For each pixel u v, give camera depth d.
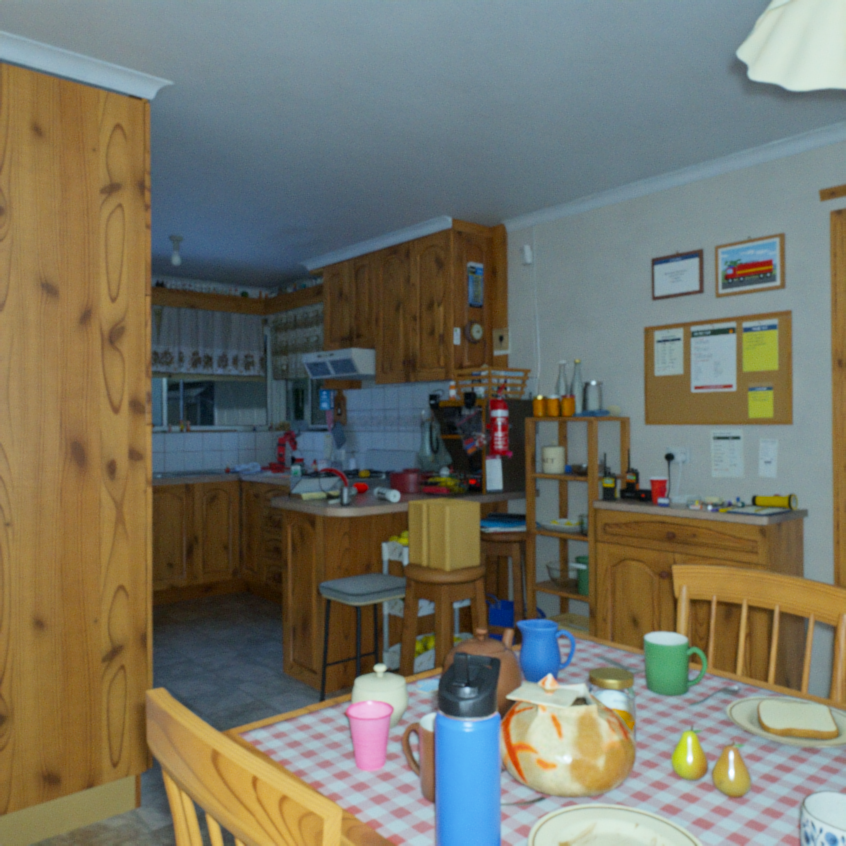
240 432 6.157
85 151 2.344
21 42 2.189
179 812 0.974
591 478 3.417
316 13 2.059
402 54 2.292
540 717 1.000
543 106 2.678
